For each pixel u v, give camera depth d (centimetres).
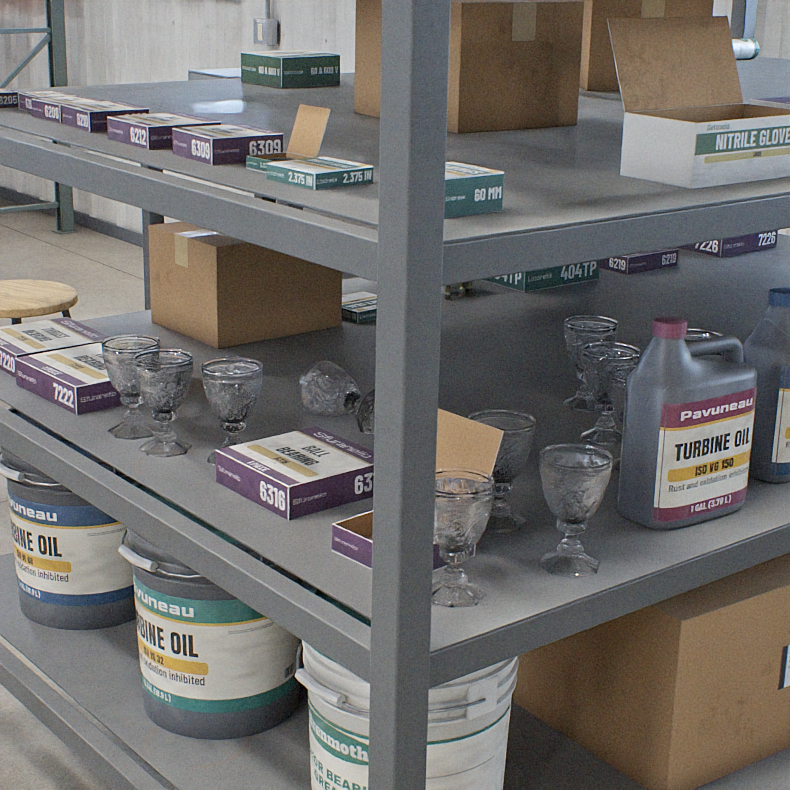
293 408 247.8
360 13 248.0
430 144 145.7
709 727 222.7
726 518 205.0
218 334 280.9
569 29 238.2
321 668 190.9
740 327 305.9
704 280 347.1
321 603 177.2
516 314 312.2
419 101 143.4
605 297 328.6
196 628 228.5
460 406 250.8
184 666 231.4
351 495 206.9
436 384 154.4
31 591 271.3
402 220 146.9
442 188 148.1
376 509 159.2
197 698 232.9
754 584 224.8
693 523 201.9
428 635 163.3
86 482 217.7
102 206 781.9
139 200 190.1
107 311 625.3
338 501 205.6
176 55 692.9
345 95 280.9
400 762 165.6
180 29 688.6
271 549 191.3
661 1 294.7
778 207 184.6
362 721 189.2
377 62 246.1
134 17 720.8
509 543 194.9
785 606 225.9
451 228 157.1
